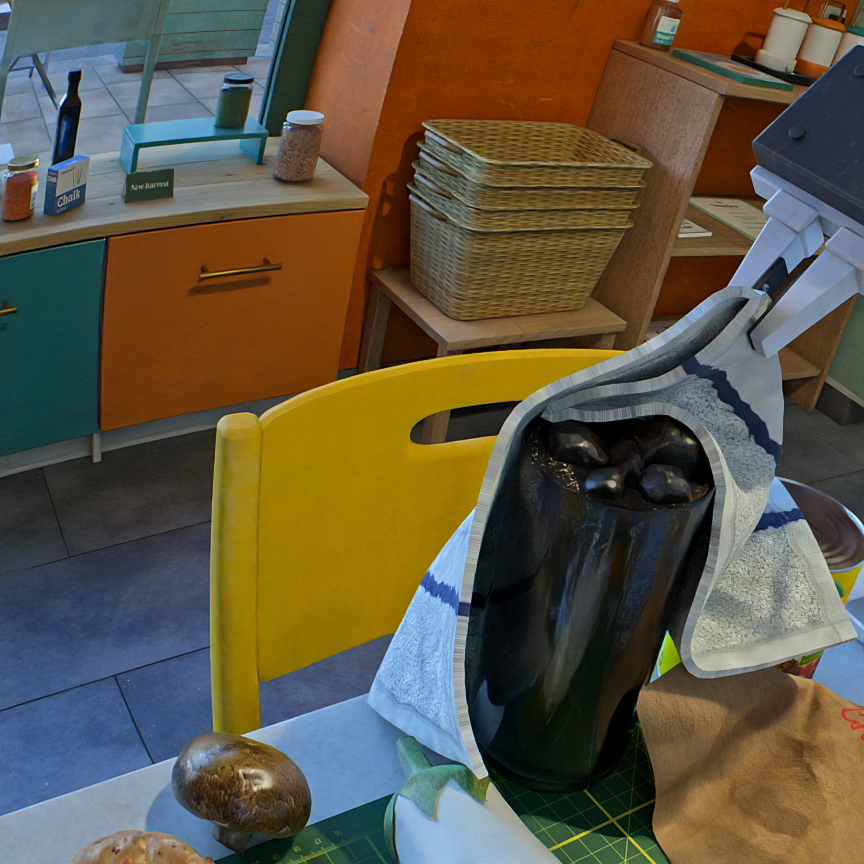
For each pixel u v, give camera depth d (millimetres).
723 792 449
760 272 378
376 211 1806
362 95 1706
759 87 1874
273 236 1595
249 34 4077
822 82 384
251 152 1704
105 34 2205
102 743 1128
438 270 1777
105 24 2180
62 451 1506
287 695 1351
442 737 380
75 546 1379
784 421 2625
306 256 1678
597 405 379
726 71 1864
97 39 2192
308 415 570
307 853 359
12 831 295
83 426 1477
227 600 561
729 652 428
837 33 2104
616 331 2034
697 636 433
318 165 1775
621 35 1960
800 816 428
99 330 1422
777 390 408
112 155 1545
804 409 2725
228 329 1633
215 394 1688
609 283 2105
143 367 1524
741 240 2204
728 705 439
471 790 356
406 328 2042
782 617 444
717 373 396
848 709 460
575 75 1948
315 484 596
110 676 1222
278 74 1776
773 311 374
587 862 411
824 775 439
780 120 380
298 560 605
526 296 1876
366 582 667
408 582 701
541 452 359
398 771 415
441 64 1699
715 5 2079
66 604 1279
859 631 607
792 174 380
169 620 1358
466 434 2077
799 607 449
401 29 1587
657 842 434
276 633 607
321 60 1803
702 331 365
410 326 2047
